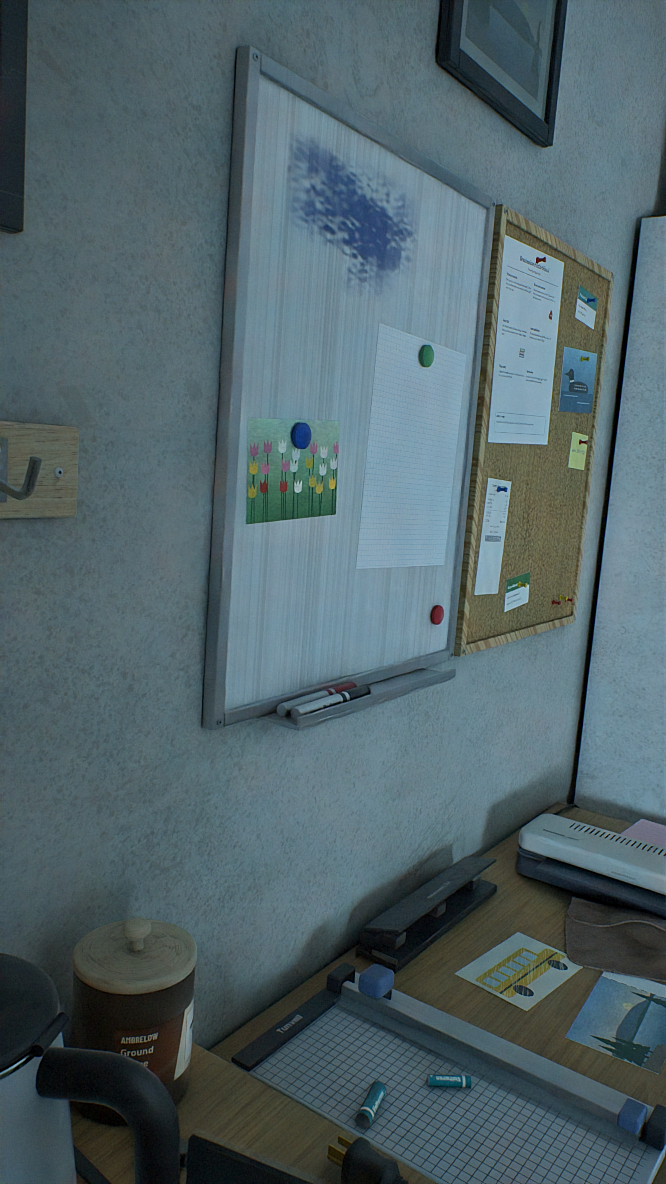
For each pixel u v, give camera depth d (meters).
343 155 0.932
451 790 1.389
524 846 1.407
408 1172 0.681
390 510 1.104
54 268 0.686
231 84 0.807
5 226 0.624
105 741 0.796
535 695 1.619
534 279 1.340
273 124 0.840
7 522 0.684
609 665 1.772
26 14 0.614
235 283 0.825
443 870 1.407
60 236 0.686
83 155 0.692
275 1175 0.509
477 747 1.446
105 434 0.748
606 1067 0.975
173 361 0.797
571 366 1.503
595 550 1.768
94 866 0.807
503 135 1.227
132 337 0.756
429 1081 0.896
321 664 1.032
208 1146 0.526
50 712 0.743
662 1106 0.864
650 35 1.613
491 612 1.387
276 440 0.909
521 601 1.474
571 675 1.759
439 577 1.233
